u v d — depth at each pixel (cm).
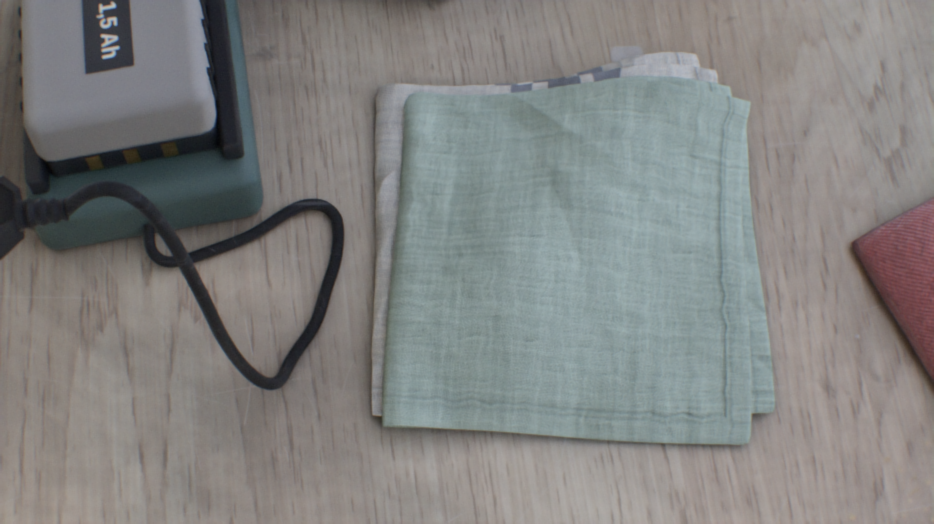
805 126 62.9
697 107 60.4
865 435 56.5
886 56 64.7
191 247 60.3
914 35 65.2
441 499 55.4
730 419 56.2
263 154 62.3
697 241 59.2
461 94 62.7
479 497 55.5
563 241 57.5
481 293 56.7
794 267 59.8
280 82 63.9
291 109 63.3
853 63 64.5
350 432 56.6
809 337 58.4
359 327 58.7
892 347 58.2
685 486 55.6
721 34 65.1
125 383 57.5
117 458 56.1
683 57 62.5
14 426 56.7
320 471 55.9
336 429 56.7
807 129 62.9
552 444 56.4
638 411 56.4
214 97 56.5
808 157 62.2
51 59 54.6
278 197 61.3
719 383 56.6
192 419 56.9
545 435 56.6
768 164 62.0
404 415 55.8
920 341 57.3
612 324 57.2
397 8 65.7
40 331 58.5
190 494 55.5
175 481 55.7
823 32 65.2
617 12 65.6
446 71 64.2
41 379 57.6
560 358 56.6
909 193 61.4
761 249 60.2
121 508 55.2
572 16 65.5
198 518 55.0
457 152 61.0
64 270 59.8
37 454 56.1
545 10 65.7
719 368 56.9
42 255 60.1
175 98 54.0
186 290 59.4
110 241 60.4
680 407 56.4
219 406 57.1
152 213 44.5
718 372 56.8
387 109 62.4
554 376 56.4
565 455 56.2
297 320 58.8
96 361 58.0
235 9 62.2
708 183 60.2
